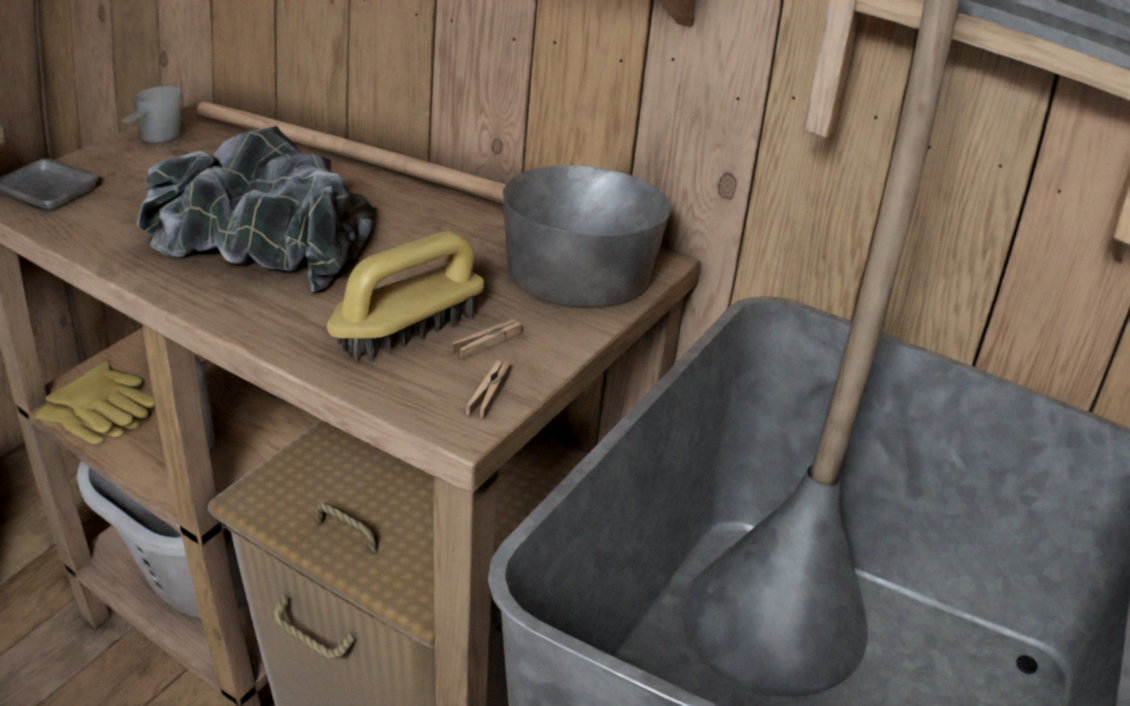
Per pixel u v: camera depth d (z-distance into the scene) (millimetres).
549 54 1065
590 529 764
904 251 956
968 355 966
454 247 880
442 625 897
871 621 986
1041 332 912
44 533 1644
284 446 1243
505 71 1104
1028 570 940
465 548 825
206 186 948
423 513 1103
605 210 1065
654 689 559
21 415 1252
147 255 979
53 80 1590
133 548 1307
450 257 909
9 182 1103
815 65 919
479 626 900
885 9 782
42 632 1448
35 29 1546
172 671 1437
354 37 1191
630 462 800
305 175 986
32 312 1775
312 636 1101
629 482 812
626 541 851
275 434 1262
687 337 1138
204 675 1283
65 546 1376
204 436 1043
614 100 1051
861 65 894
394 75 1186
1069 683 911
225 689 1263
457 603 868
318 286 927
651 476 859
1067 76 721
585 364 885
